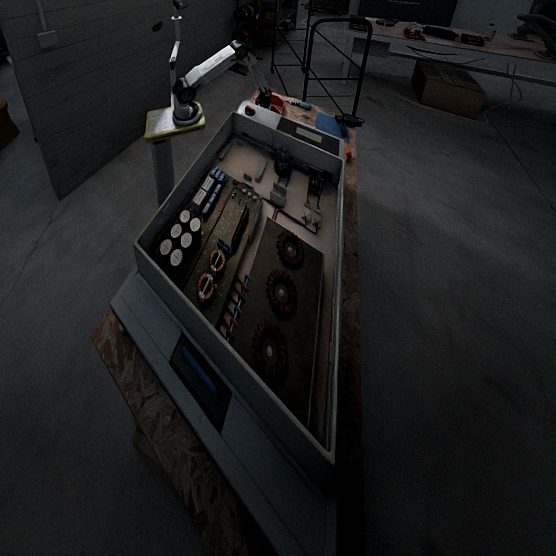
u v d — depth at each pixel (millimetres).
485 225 1364
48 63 1316
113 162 1779
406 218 1401
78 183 1589
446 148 1900
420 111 2342
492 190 1564
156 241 587
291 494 324
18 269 1178
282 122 927
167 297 482
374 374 883
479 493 689
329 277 544
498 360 913
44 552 622
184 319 458
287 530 304
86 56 1498
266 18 3861
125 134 1872
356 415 443
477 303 1061
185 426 433
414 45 2300
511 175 1669
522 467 723
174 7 1297
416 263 1198
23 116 2281
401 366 900
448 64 2716
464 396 839
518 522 654
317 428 371
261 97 1164
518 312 1034
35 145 1937
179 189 659
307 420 353
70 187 1544
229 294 514
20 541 634
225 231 608
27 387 858
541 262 1201
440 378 875
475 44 2144
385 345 948
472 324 1001
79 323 1006
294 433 327
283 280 497
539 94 2618
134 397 461
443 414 807
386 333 978
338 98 2553
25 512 666
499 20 4053
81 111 1527
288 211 682
